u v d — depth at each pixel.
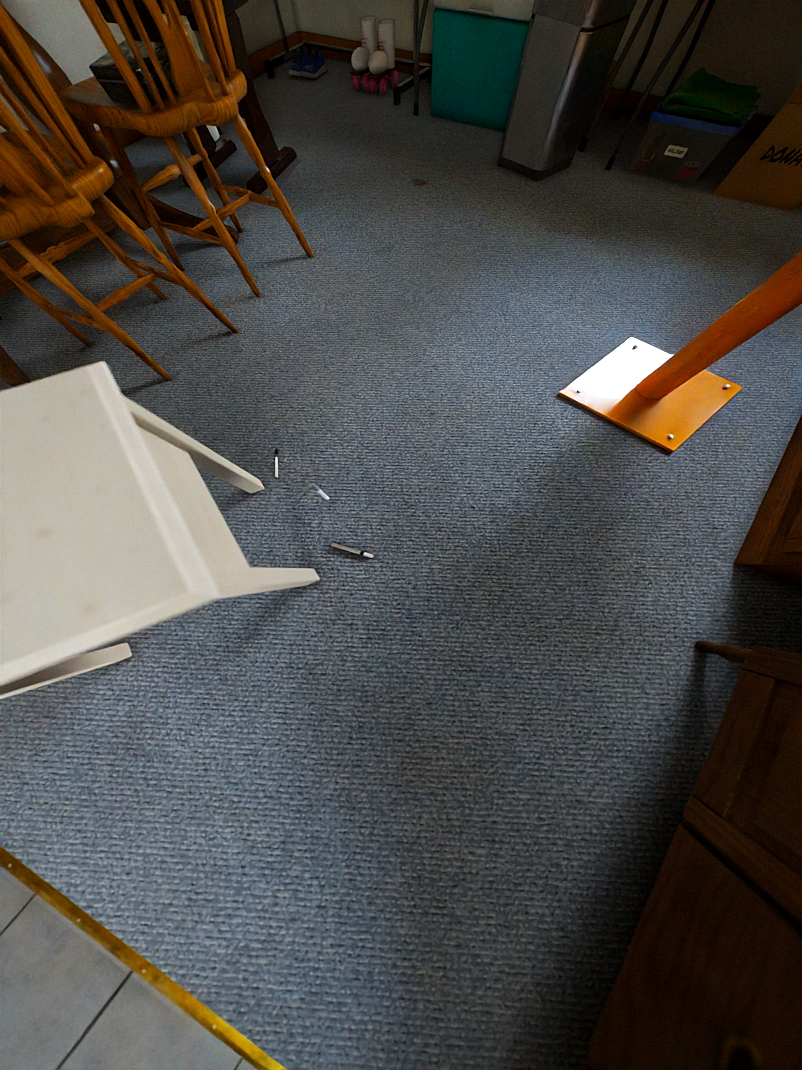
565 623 0.744
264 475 0.888
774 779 0.452
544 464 0.885
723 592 0.762
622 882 0.590
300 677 0.715
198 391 0.990
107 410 0.378
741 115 1.091
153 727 0.686
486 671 0.713
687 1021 0.377
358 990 0.549
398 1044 0.527
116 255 0.939
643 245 1.187
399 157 1.409
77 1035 0.537
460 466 0.887
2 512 0.334
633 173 1.341
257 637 0.745
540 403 0.955
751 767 0.485
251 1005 0.545
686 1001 0.387
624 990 0.437
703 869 0.450
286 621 0.756
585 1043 0.524
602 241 1.198
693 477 0.865
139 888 0.598
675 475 0.868
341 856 0.609
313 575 0.754
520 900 0.584
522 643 0.731
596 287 1.116
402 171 1.373
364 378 0.997
